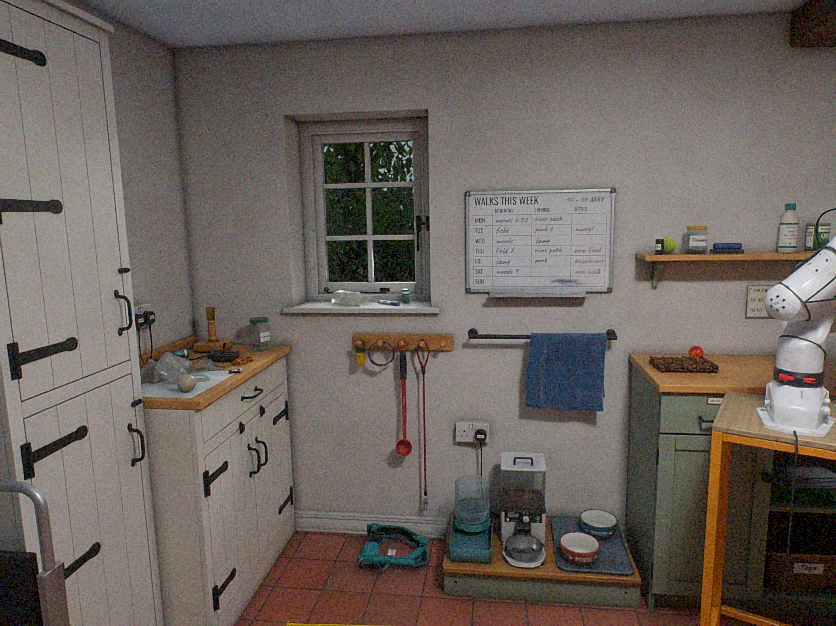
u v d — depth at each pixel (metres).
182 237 2.578
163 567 1.934
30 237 1.399
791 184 2.261
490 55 2.330
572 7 2.077
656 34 2.240
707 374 2.094
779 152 2.249
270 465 2.448
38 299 1.424
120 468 1.736
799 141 2.234
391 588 2.314
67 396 1.522
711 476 1.598
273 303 2.613
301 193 2.707
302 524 2.751
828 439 1.465
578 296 2.350
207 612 1.940
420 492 2.664
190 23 2.173
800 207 2.270
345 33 2.321
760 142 2.252
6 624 1.317
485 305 2.491
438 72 2.366
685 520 2.070
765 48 2.199
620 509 2.554
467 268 2.460
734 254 2.176
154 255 2.367
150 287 2.340
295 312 2.570
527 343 2.493
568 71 2.302
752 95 2.230
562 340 2.378
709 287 2.361
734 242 2.321
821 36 2.051
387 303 2.605
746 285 2.341
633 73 2.272
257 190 2.541
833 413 1.653
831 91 2.193
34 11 1.410
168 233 2.468
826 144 2.224
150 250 2.340
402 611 2.177
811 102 2.208
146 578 1.867
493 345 2.513
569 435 2.532
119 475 1.732
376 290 2.756
